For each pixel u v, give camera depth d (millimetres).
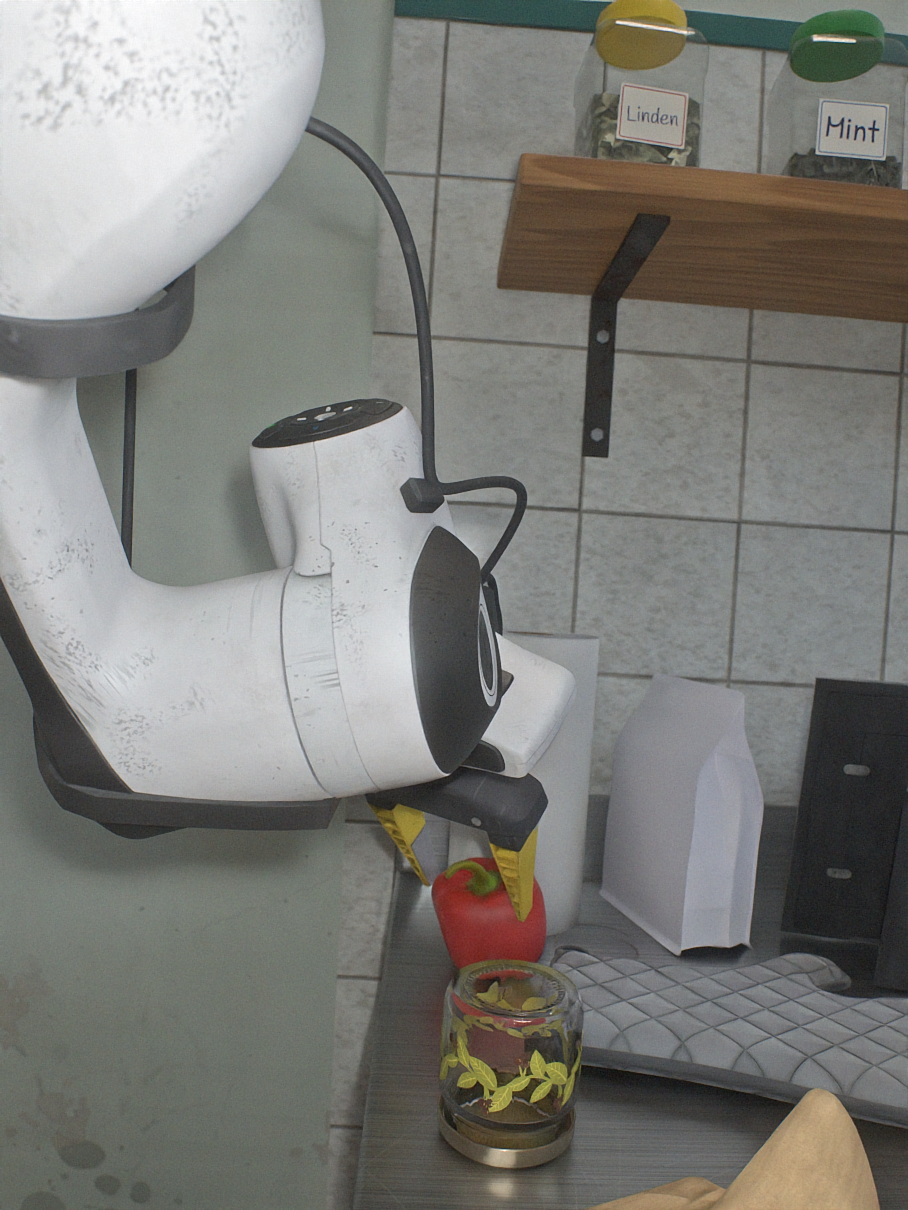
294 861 793
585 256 684
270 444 356
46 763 315
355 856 789
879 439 792
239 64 178
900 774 601
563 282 747
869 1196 281
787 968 548
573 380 782
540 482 784
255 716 302
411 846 556
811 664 796
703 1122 422
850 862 635
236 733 303
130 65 167
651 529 788
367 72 773
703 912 625
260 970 795
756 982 526
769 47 775
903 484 794
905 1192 372
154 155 180
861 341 789
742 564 792
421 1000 536
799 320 786
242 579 335
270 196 774
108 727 305
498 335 778
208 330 776
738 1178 282
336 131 281
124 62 166
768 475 790
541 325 779
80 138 174
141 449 778
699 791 623
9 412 234
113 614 309
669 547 789
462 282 776
